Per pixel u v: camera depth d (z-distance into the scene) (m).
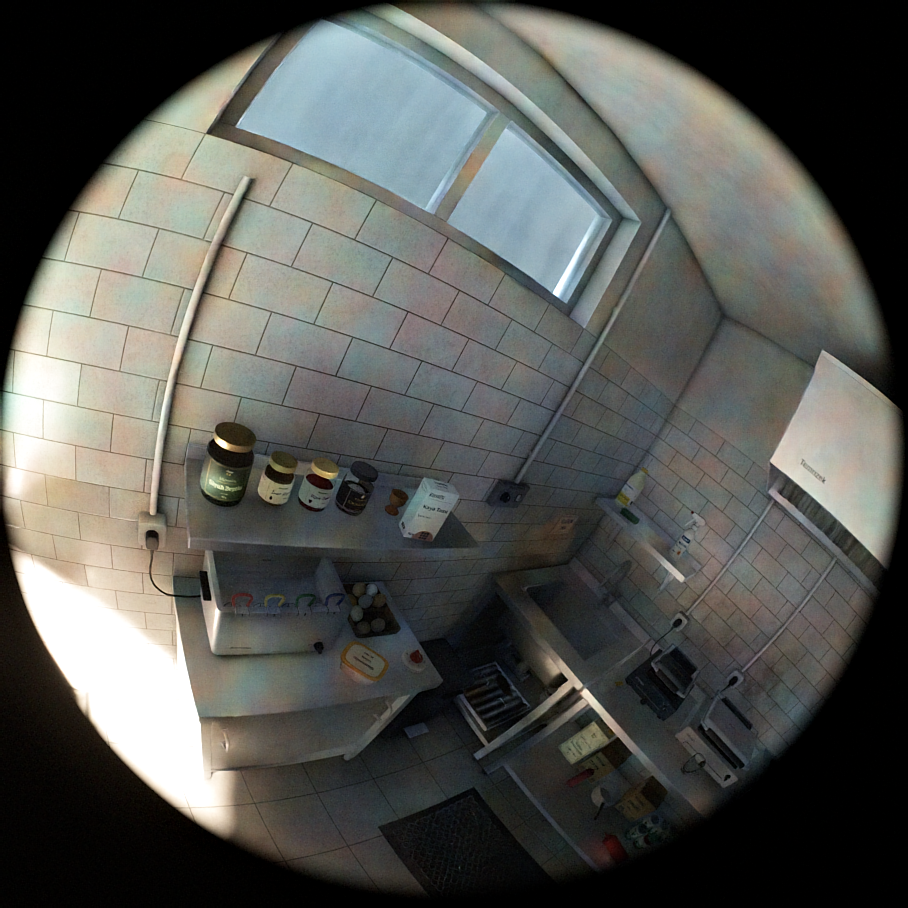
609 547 2.124
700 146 0.649
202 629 0.851
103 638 0.864
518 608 1.679
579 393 1.424
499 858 1.119
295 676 0.897
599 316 1.254
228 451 0.712
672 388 1.827
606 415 1.607
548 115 0.740
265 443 0.900
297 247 0.692
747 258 1.035
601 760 1.546
